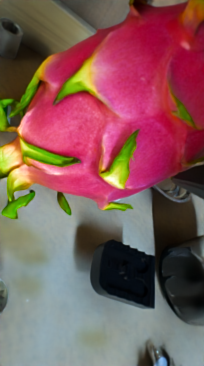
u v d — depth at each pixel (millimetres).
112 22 395
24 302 238
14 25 359
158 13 74
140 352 286
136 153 77
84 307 270
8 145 109
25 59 399
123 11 382
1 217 261
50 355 231
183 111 62
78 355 245
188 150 78
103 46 74
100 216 341
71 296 267
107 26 401
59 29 389
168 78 64
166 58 68
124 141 75
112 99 71
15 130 117
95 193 98
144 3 78
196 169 86
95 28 404
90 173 87
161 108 70
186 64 66
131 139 69
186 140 75
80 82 72
